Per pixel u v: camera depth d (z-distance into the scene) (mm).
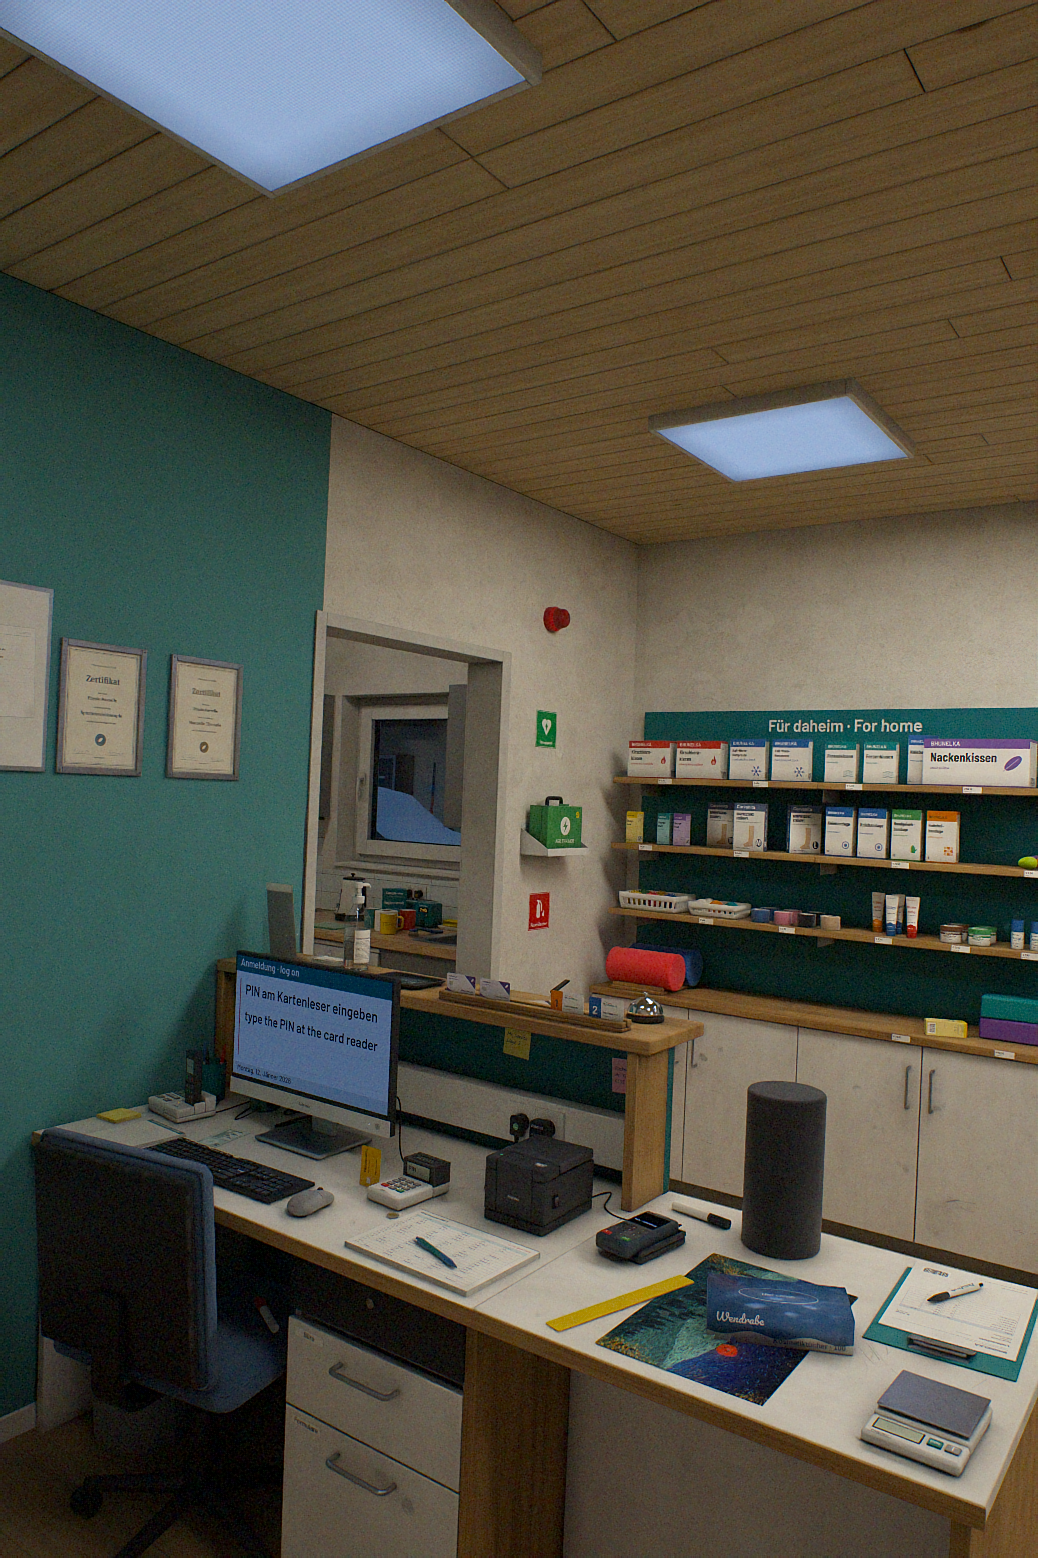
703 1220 2159
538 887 4282
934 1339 1691
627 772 4842
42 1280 2070
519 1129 2416
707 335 2624
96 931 2678
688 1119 4201
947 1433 1396
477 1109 2533
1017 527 3935
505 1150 2170
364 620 3421
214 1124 2643
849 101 1713
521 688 4152
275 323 2650
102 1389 1983
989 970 3913
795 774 4179
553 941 4381
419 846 5726
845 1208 3826
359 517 3404
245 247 2274
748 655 4546
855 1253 2021
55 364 2546
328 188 2034
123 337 2694
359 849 5983
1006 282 2287
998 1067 3545
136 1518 2251
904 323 2507
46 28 1548
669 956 4340
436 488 3708
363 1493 1903
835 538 4340
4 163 1978
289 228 2188
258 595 3077
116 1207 1967
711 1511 1830
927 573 4122
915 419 3129
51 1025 2583
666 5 1519
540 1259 1948
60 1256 2043
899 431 3196
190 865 2908
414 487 3615
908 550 4167
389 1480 1868
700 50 1610
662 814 4498
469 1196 2241
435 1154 2494
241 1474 2256
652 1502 1896
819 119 1764
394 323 2628
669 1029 2288
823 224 2090
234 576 3005
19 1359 2528
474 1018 2430
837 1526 1702
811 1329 1648
